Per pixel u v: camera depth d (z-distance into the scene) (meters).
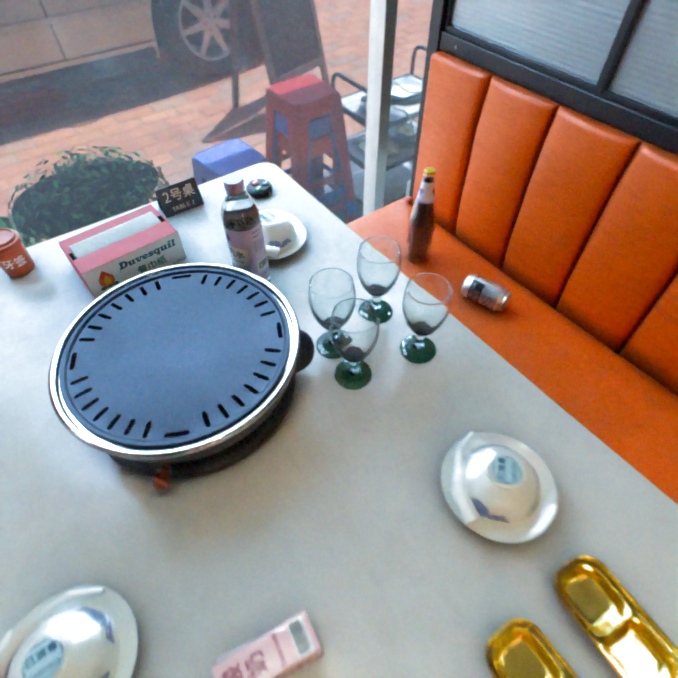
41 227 1.462
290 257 0.960
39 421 0.730
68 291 0.905
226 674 0.477
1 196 2.383
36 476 0.675
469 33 1.184
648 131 0.942
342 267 0.940
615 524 0.625
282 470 0.675
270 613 0.565
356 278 0.920
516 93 1.101
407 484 0.660
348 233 1.006
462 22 1.185
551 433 0.708
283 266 0.944
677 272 1.008
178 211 1.053
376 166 1.714
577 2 0.957
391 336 0.828
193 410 0.616
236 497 0.652
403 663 0.533
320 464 0.680
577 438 0.702
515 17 1.071
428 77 1.291
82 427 0.608
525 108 1.095
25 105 2.981
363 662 0.534
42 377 0.781
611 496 0.648
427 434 0.708
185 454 0.581
